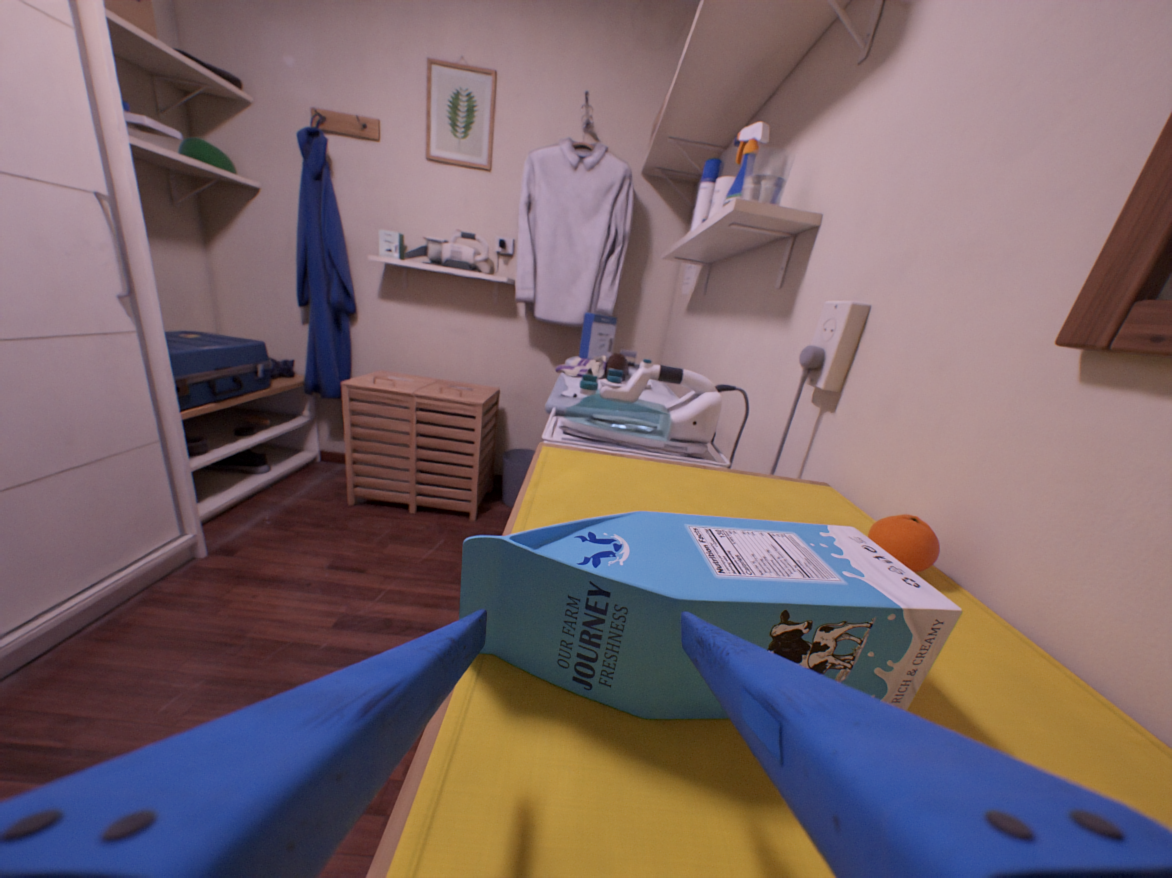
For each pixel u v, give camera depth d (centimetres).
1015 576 33.8
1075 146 33.9
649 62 168.7
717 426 110.8
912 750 6.7
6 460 91.9
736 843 16.1
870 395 53.9
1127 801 20.2
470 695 20.2
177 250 177.6
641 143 178.1
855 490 54.1
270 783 5.7
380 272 194.7
